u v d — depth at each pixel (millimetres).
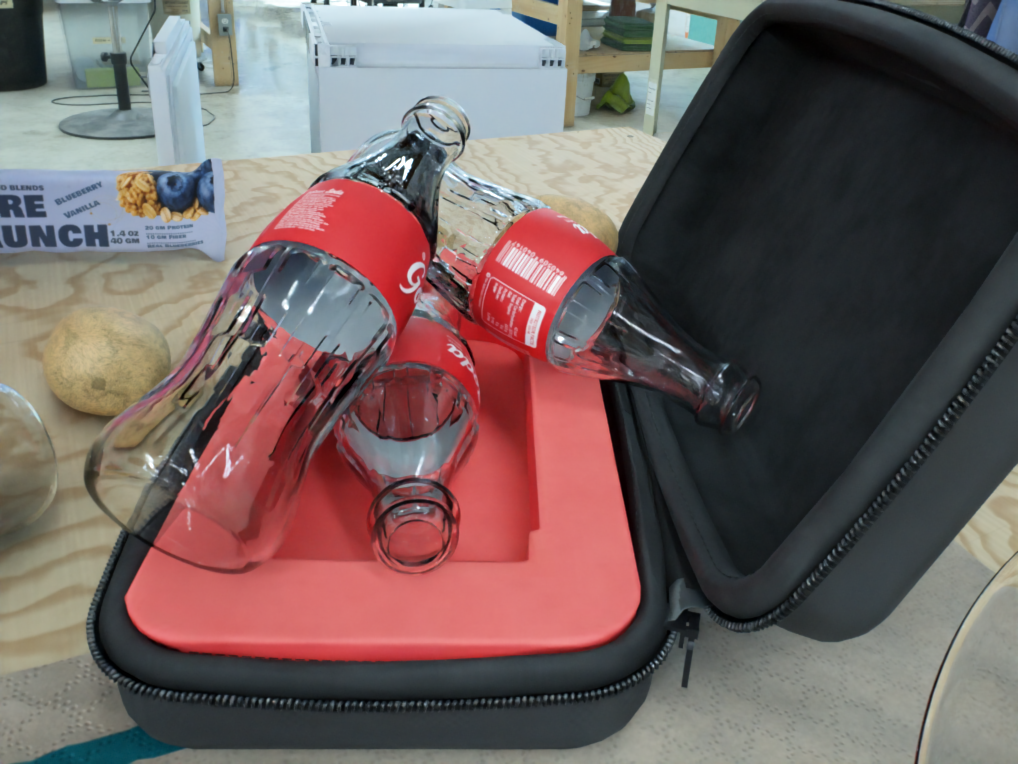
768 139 407
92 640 219
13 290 465
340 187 268
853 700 256
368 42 1758
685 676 238
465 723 220
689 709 250
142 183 482
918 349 247
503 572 239
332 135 1781
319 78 1730
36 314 443
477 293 313
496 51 1831
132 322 363
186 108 1857
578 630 222
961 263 246
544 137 818
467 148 768
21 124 4017
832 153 344
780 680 261
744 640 275
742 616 218
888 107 320
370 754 231
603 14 5552
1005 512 343
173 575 231
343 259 249
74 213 483
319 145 2340
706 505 269
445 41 1826
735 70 412
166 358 367
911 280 264
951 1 2943
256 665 210
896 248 278
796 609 214
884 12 283
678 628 232
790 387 300
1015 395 191
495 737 223
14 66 4525
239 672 209
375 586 232
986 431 194
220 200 501
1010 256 179
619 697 226
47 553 291
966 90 226
